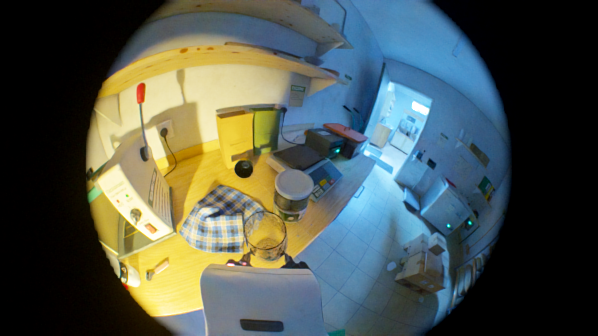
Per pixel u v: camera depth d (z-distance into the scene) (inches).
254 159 22.97
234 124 16.11
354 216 55.19
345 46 21.16
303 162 19.17
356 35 28.03
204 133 20.04
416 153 65.05
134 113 5.50
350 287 25.98
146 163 5.97
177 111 13.27
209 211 11.27
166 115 11.76
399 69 52.22
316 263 34.83
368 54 41.59
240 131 17.59
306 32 17.56
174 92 10.87
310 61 20.45
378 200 66.63
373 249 39.56
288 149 21.84
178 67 7.96
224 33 9.84
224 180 17.03
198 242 8.28
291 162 18.63
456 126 32.45
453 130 35.84
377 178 87.48
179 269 4.84
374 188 76.25
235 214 12.36
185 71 10.17
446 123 39.67
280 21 12.75
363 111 77.12
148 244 3.94
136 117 6.23
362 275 29.76
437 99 39.15
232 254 8.93
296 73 26.90
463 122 25.50
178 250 6.49
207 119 19.03
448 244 27.87
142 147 5.11
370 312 14.46
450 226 31.64
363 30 27.39
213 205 12.43
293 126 37.80
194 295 3.41
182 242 7.50
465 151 29.33
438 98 38.06
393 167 111.08
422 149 62.93
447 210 36.01
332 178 19.66
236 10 6.37
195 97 14.70
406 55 34.67
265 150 25.21
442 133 45.06
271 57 12.86
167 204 8.70
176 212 9.97
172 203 10.13
